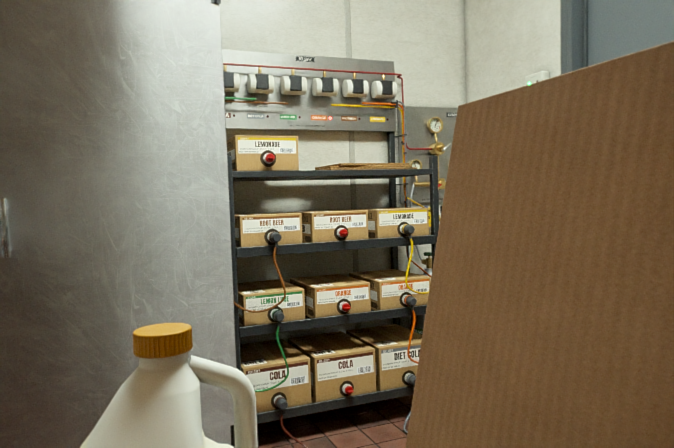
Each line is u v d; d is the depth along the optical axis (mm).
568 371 200
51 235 1632
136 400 423
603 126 203
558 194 218
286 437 2406
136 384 433
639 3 2203
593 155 205
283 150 2287
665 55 185
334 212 2380
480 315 249
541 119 234
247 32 2661
